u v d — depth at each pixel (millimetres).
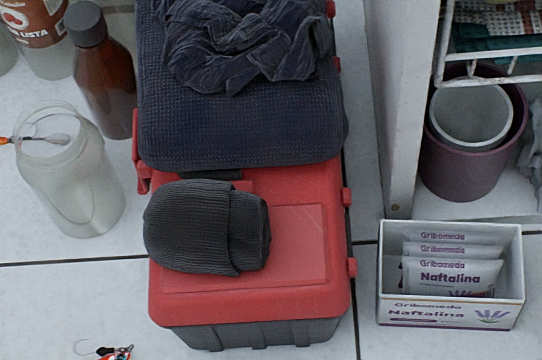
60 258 792
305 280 624
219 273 613
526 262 756
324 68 650
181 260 608
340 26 878
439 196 765
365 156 813
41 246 798
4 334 764
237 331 688
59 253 794
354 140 821
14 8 778
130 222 802
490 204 762
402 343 734
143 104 638
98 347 752
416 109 604
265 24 626
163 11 659
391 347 733
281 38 598
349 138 822
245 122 628
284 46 602
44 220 809
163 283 631
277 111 628
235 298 630
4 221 812
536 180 747
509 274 734
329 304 635
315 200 656
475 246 703
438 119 725
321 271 626
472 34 598
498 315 699
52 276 785
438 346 730
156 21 683
